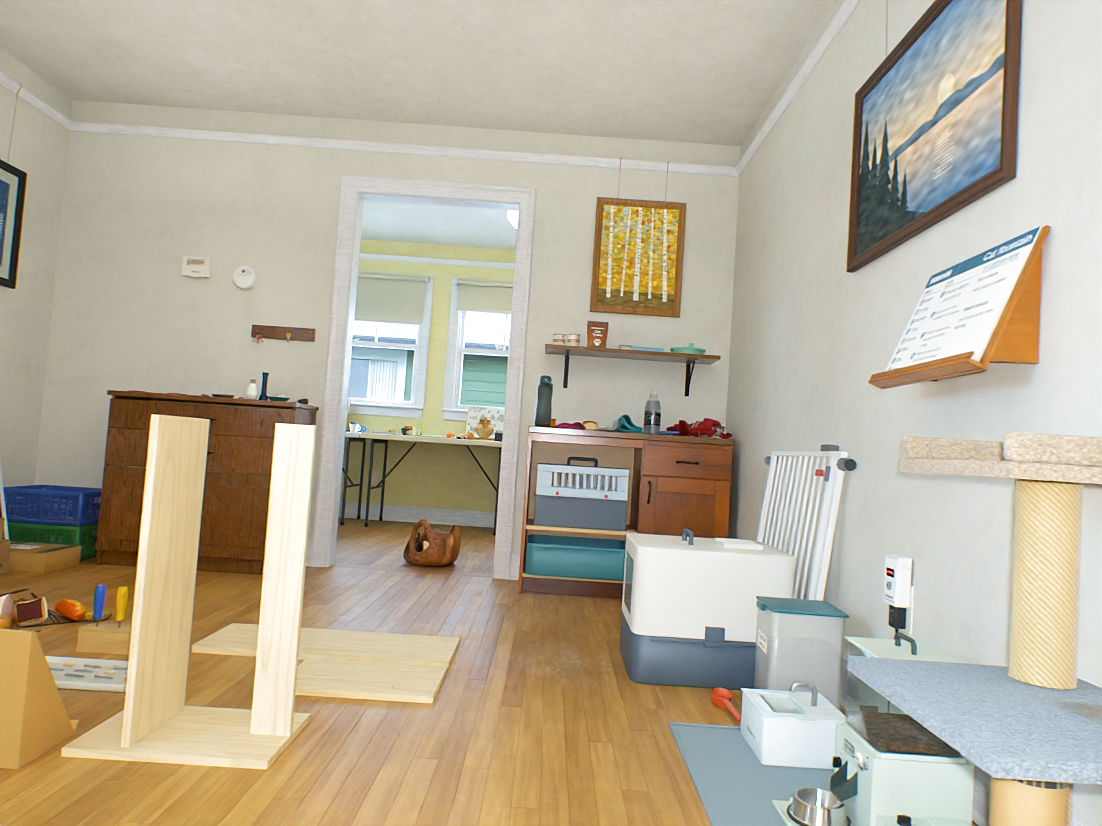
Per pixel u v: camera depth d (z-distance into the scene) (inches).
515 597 139.18
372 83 145.78
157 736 65.03
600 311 160.46
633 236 161.81
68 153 161.92
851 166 96.00
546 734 73.26
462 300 258.78
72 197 161.47
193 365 160.00
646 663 91.51
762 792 63.16
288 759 63.82
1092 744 34.21
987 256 64.03
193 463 70.41
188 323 160.42
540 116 155.35
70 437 159.01
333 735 69.56
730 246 162.37
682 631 91.70
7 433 149.73
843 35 104.96
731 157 163.31
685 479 143.59
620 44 126.06
